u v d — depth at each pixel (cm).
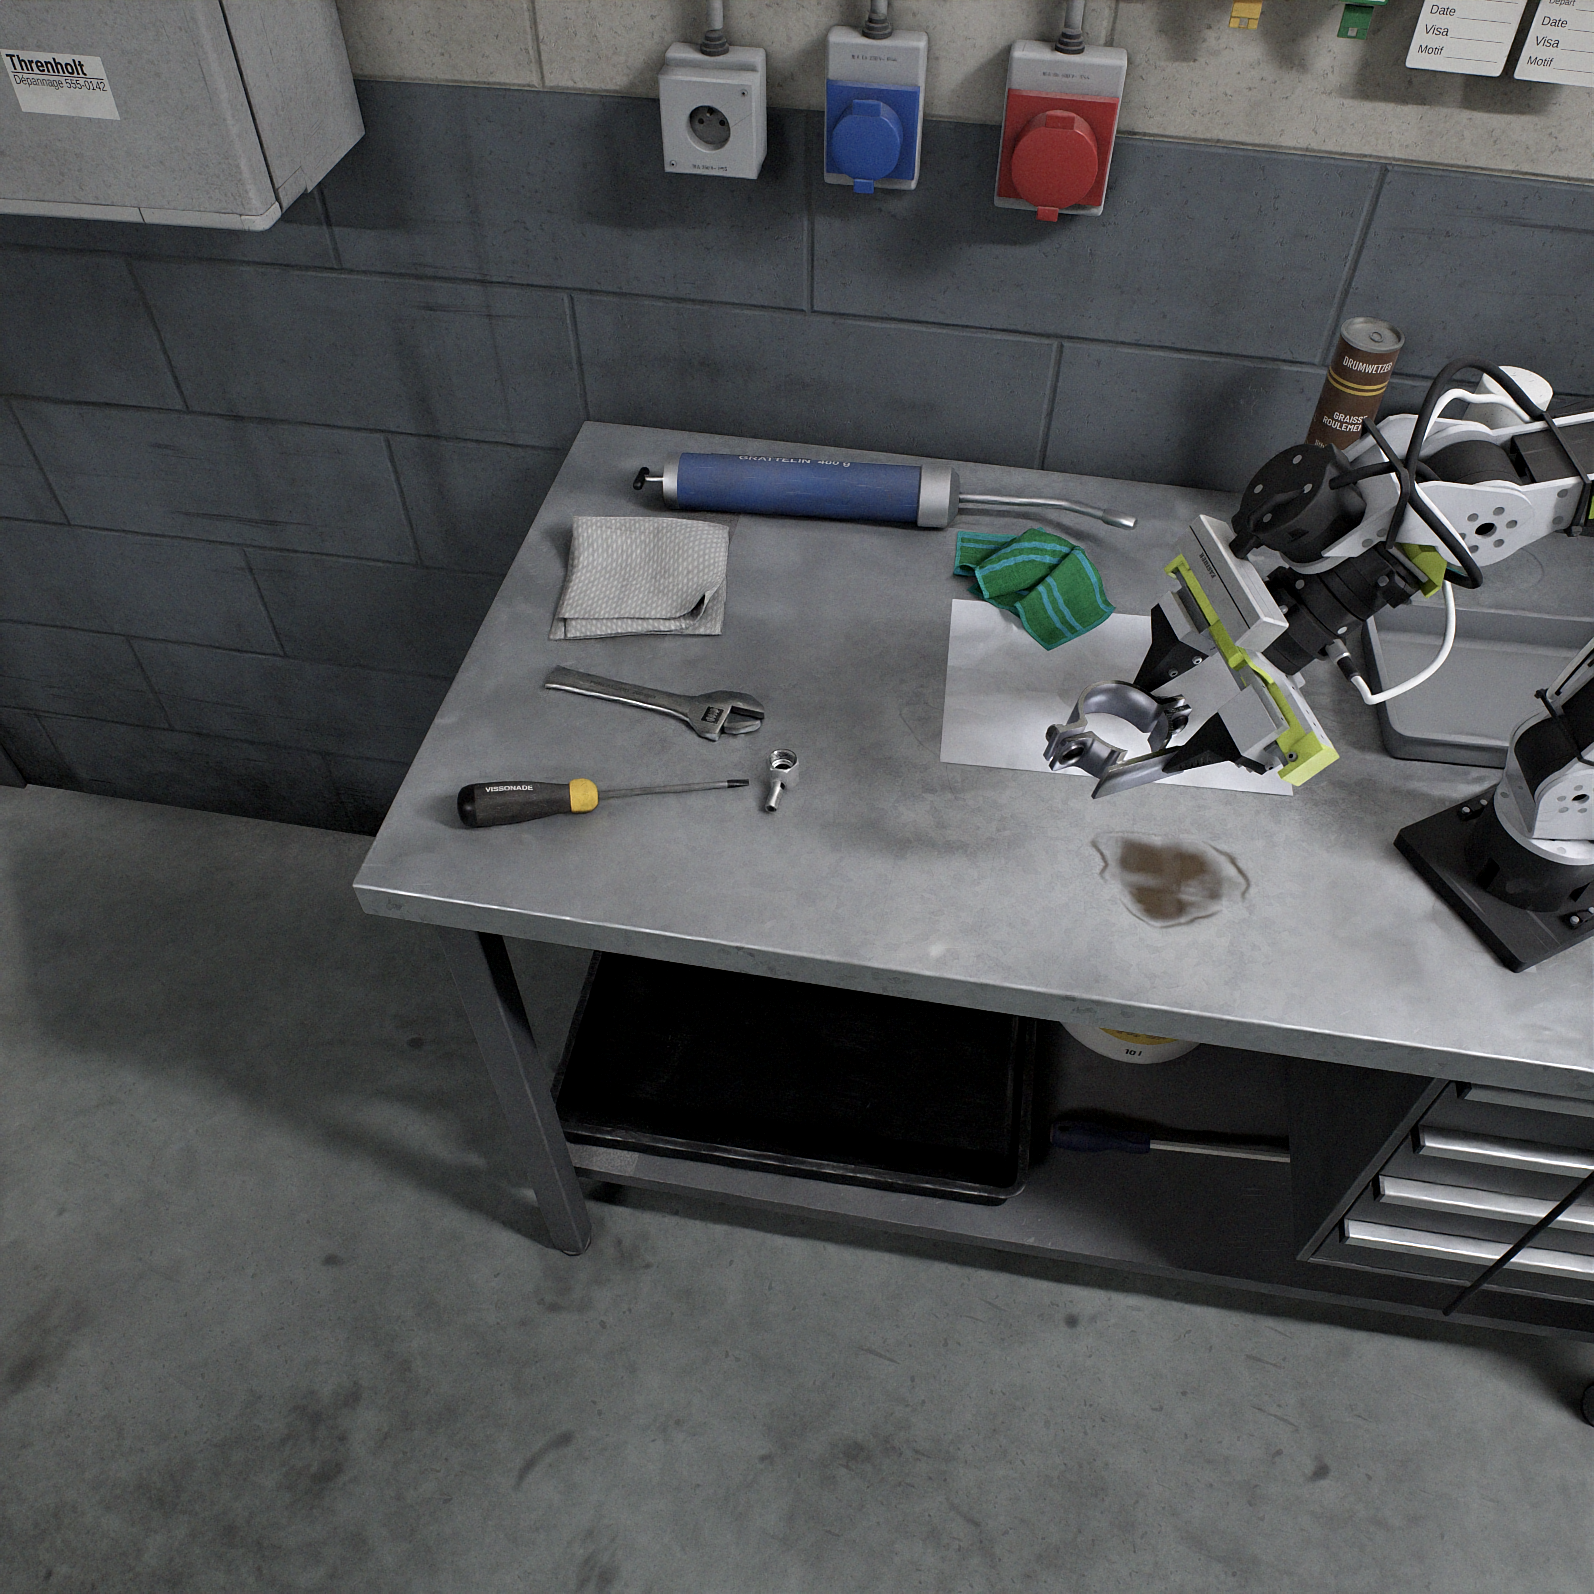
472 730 113.9
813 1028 171.0
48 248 139.6
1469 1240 124.8
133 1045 188.9
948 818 107.8
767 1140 160.7
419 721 189.9
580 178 123.9
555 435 147.3
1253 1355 161.7
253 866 210.3
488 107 120.1
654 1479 152.2
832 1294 166.6
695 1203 174.4
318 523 163.8
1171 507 135.0
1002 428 136.6
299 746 199.5
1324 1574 145.6
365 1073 186.5
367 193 128.7
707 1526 149.0
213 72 100.2
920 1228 154.6
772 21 110.3
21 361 152.2
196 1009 193.0
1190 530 80.7
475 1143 179.7
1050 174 108.3
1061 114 104.7
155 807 218.2
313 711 192.5
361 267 135.2
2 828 215.0
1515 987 97.4
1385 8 101.2
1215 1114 163.6
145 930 202.1
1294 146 110.4
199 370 148.8
